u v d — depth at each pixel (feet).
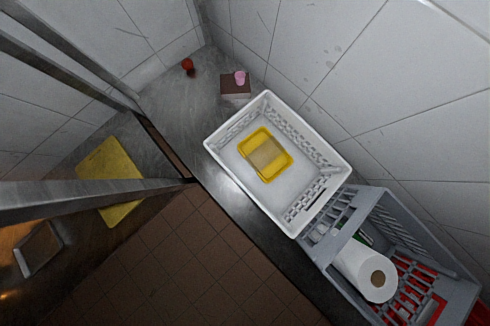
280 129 1.768
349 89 1.146
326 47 1.036
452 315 0.836
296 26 1.086
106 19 1.164
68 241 1.521
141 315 1.975
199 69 2.050
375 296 0.787
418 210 1.419
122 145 1.792
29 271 1.413
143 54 1.652
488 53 0.493
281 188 1.665
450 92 0.667
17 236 1.517
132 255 2.172
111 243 1.530
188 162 1.749
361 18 0.747
